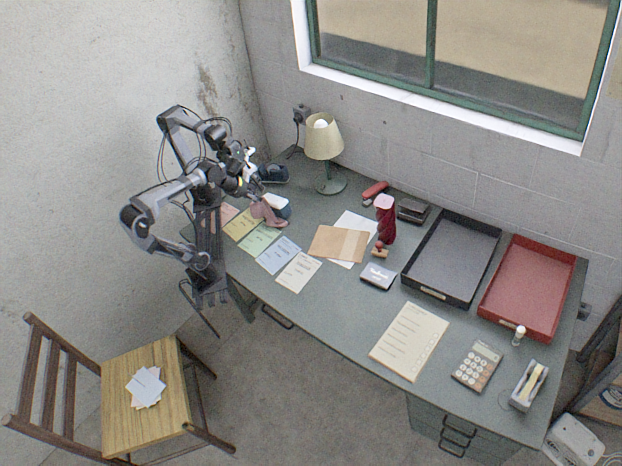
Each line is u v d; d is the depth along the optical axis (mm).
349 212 1427
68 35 860
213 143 1072
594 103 1120
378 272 1184
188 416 888
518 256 1302
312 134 1341
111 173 1101
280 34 1471
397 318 1053
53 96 853
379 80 1452
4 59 689
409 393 871
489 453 1006
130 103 1131
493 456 1012
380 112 1419
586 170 1150
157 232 1339
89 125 991
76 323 988
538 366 890
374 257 1256
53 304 901
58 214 915
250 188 1165
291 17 1397
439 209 1489
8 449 684
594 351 1545
